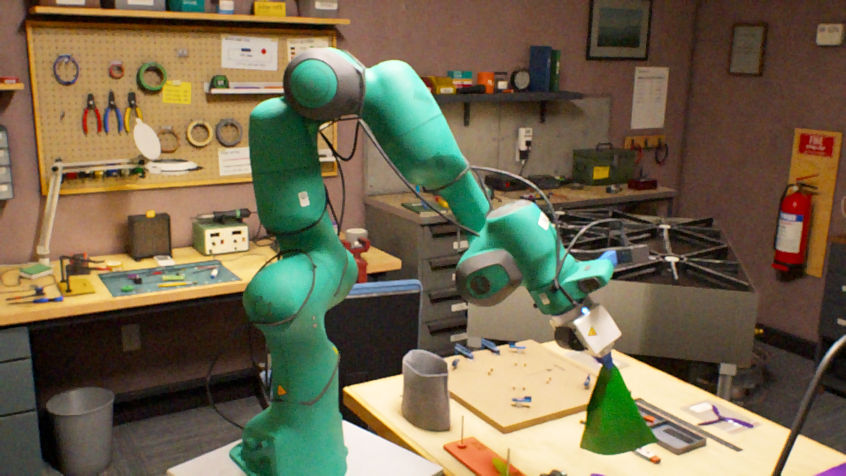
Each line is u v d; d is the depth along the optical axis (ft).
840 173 13.251
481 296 4.050
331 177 12.044
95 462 9.775
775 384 12.969
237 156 11.125
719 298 7.666
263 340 12.037
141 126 9.111
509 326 8.245
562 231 9.923
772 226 14.451
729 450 4.964
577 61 14.071
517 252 3.963
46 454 10.272
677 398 5.694
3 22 9.372
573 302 3.944
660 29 14.958
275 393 4.299
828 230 13.521
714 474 4.677
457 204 4.350
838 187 13.307
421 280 11.274
